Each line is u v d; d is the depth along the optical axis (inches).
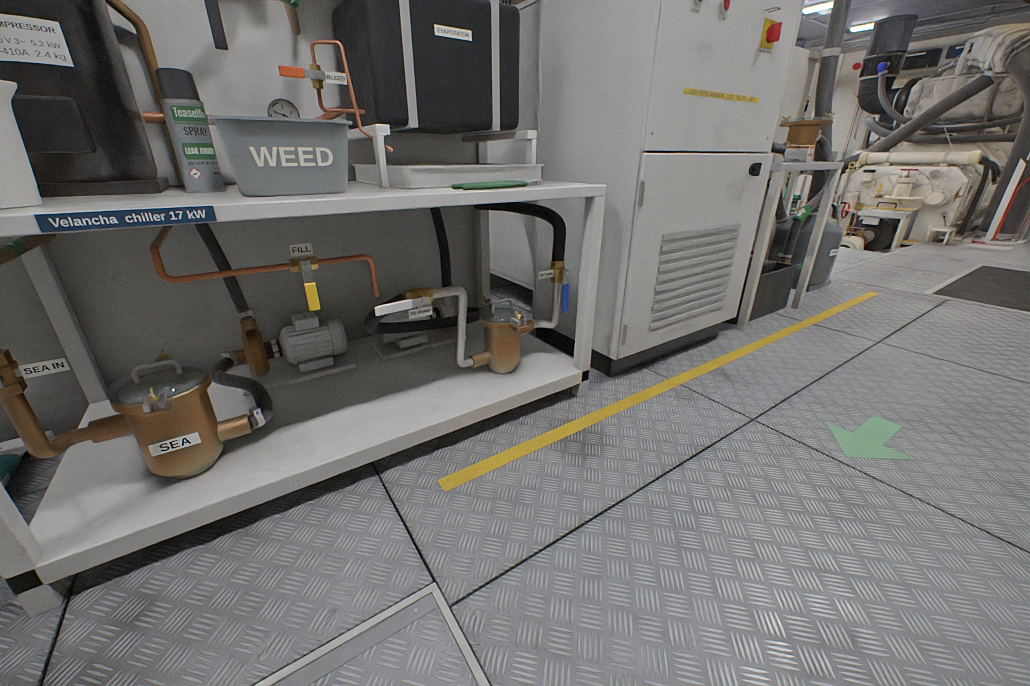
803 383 49.95
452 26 35.55
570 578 26.87
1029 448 38.72
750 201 52.78
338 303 51.94
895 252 118.25
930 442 39.57
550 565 27.73
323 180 28.76
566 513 31.78
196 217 22.70
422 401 39.98
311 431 35.63
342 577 26.98
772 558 28.18
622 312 46.58
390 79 34.24
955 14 179.36
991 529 30.32
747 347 59.33
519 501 32.91
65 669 22.15
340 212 26.73
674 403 45.96
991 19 185.01
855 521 31.02
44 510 27.69
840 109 254.12
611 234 45.10
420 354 49.55
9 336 36.85
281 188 27.59
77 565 25.02
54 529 26.27
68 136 25.98
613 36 39.55
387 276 54.32
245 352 40.08
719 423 42.48
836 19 74.41
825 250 81.18
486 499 33.11
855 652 22.82
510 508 32.25
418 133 48.97
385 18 32.64
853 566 27.61
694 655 22.70
